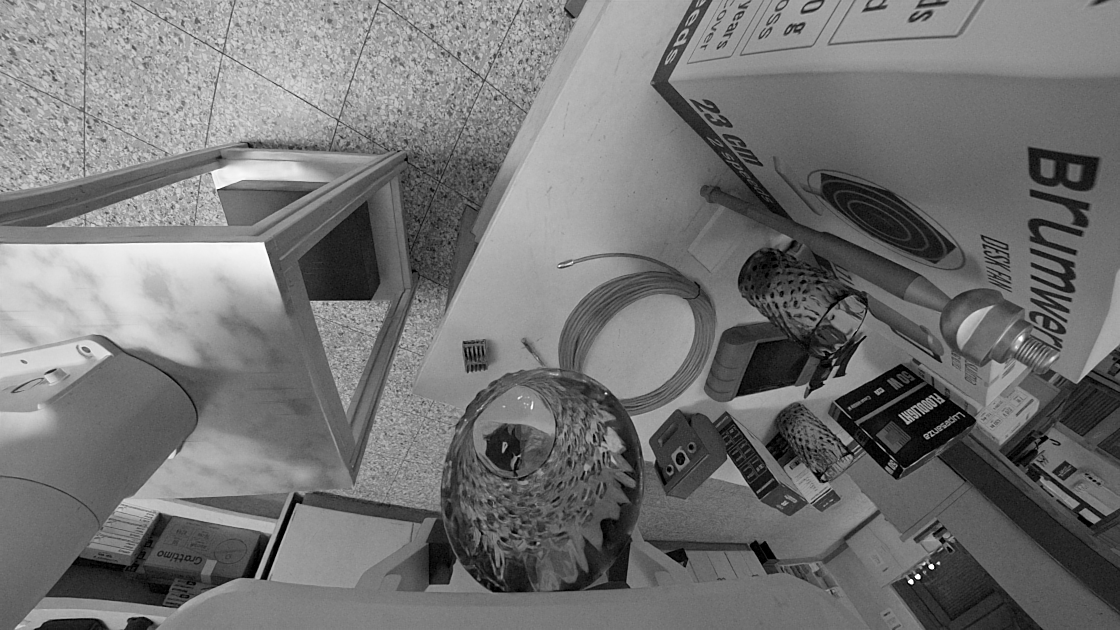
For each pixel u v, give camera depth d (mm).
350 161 752
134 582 1123
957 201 135
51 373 252
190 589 1054
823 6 138
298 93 751
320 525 1349
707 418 579
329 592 82
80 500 228
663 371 495
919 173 140
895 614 4533
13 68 550
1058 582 1064
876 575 4598
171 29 607
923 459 564
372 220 823
